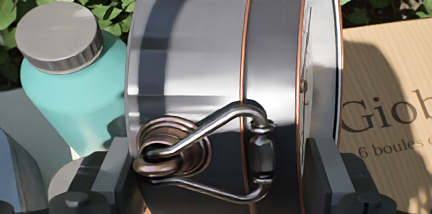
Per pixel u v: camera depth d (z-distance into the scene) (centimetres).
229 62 14.3
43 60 33.0
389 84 45.4
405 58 46.4
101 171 14.6
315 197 15.0
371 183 14.8
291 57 14.4
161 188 15.8
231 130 14.4
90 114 38.5
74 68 34.8
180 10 14.9
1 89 133.4
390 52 46.6
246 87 14.4
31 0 82.5
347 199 13.0
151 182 13.7
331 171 14.6
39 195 46.9
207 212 16.1
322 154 15.6
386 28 47.5
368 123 44.0
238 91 14.2
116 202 13.7
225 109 14.3
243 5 14.5
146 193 16.0
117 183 14.0
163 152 13.5
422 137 43.6
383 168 42.6
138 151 15.1
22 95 55.0
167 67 14.7
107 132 42.5
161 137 14.1
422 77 45.7
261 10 14.8
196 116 14.6
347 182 14.0
